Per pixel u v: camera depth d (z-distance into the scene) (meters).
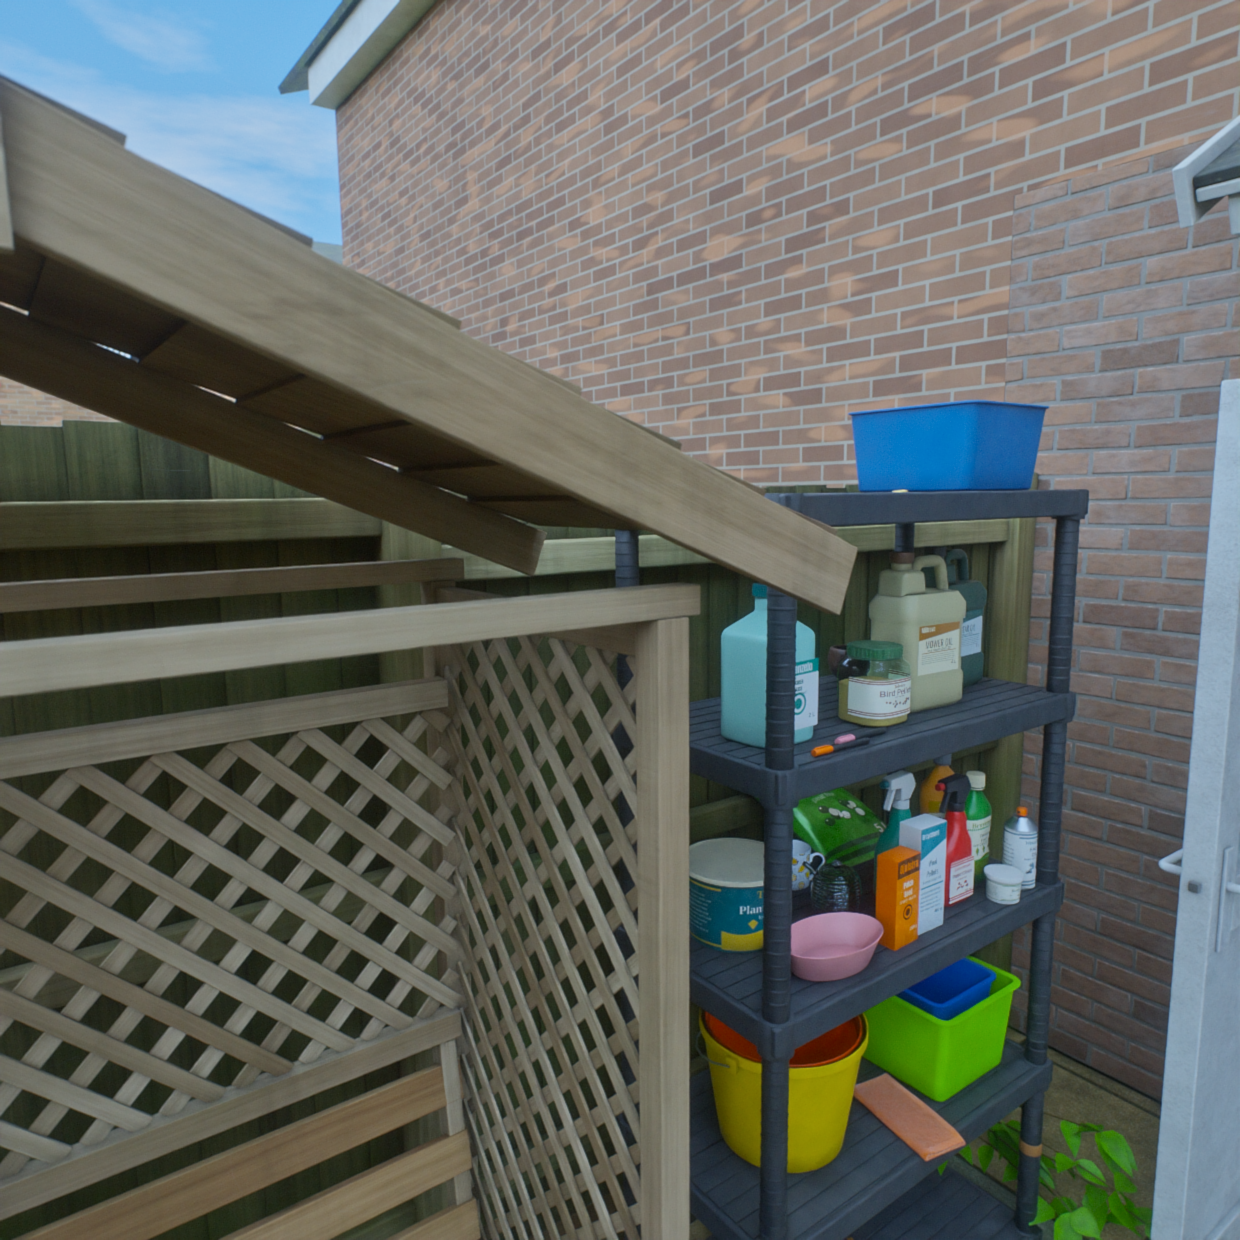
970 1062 1.893
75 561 1.356
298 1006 1.359
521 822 1.884
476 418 0.749
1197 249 2.379
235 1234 1.320
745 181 3.674
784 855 1.386
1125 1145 2.016
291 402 1.171
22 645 0.637
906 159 3.059
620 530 1.634
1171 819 2.564
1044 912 1.889
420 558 1.597
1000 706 1.756
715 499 0.917
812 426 3.508
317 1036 1.376
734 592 2.180
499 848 1.372
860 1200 1.606
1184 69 2.362
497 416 0.760
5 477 1.289
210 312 0.621
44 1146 1.169
